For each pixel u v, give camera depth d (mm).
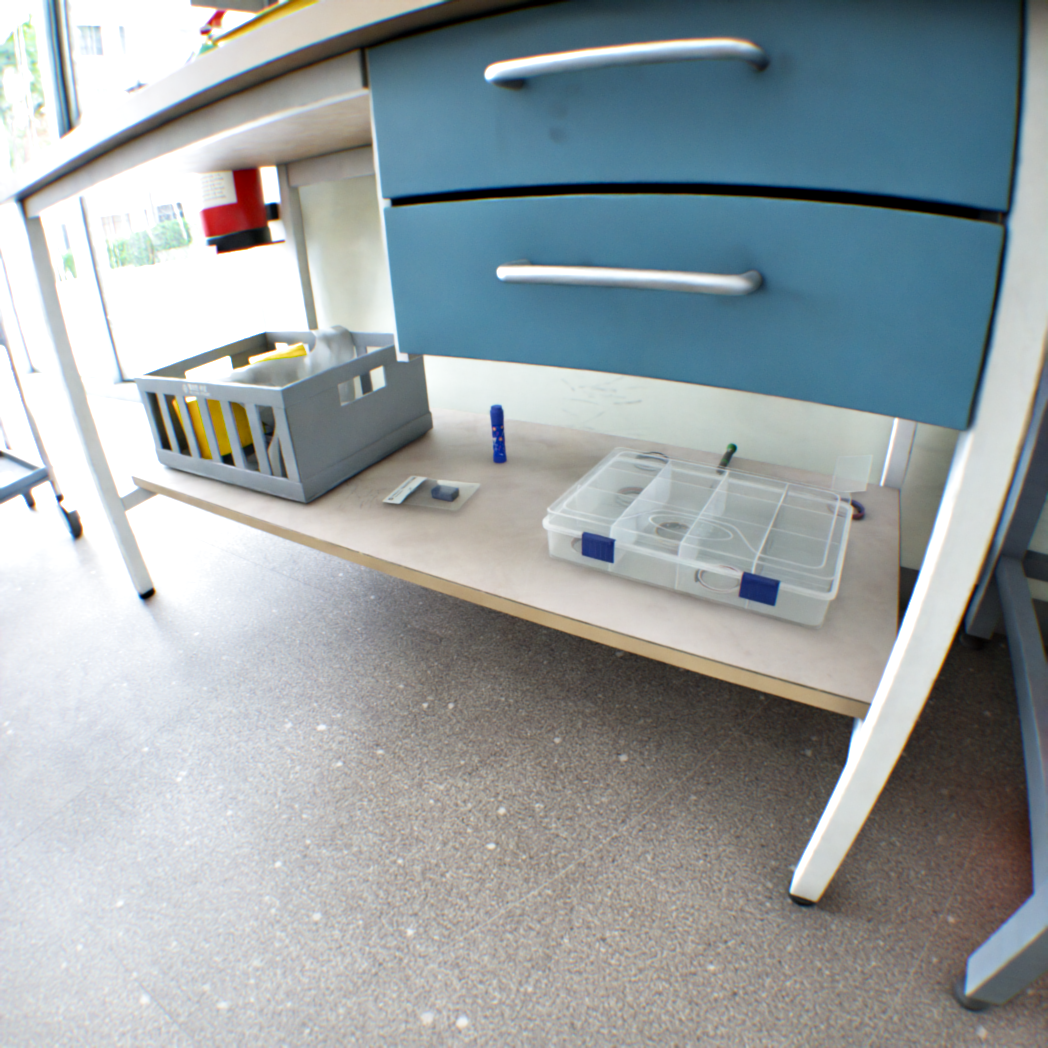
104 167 542
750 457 931
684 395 941
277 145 781
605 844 604
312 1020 445
